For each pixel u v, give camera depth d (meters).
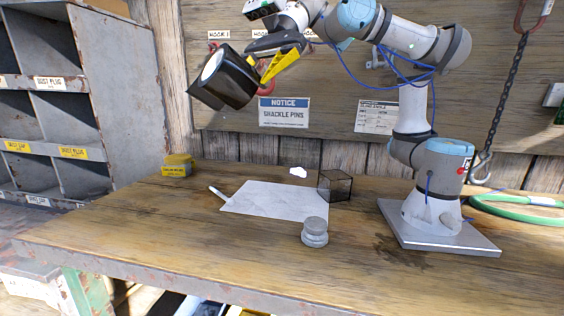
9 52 0.824
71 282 0.534
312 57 0.762
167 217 0.539
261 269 0.394
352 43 0.724
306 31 0.740
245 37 0.786
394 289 0.363
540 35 0.623
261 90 0.788
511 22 0.626
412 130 0.544
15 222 0.810
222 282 0.368
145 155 0.880
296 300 0.340
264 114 0.861
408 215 0.517
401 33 0.393
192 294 0.386
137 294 1.048
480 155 0.705
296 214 0.570
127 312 0.964
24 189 0.901
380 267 0.407
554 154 0.706
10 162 0.854
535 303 0.347
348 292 0.354
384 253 0.443
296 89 0.807
